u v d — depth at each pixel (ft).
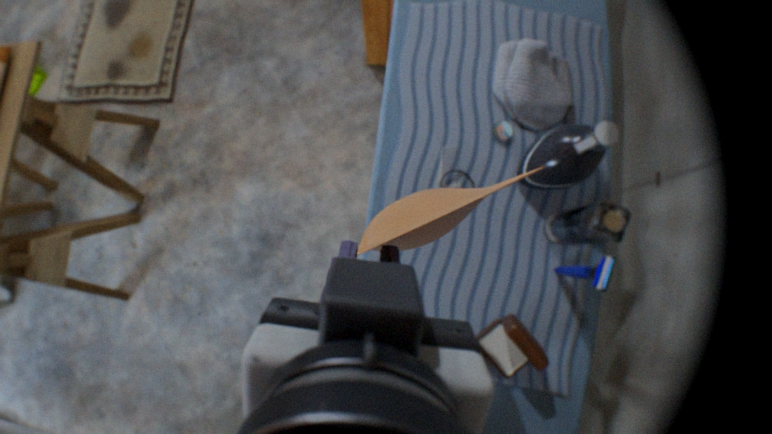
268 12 5.380
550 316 1.662
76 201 5.721
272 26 5.343
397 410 0.250
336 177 4.939
